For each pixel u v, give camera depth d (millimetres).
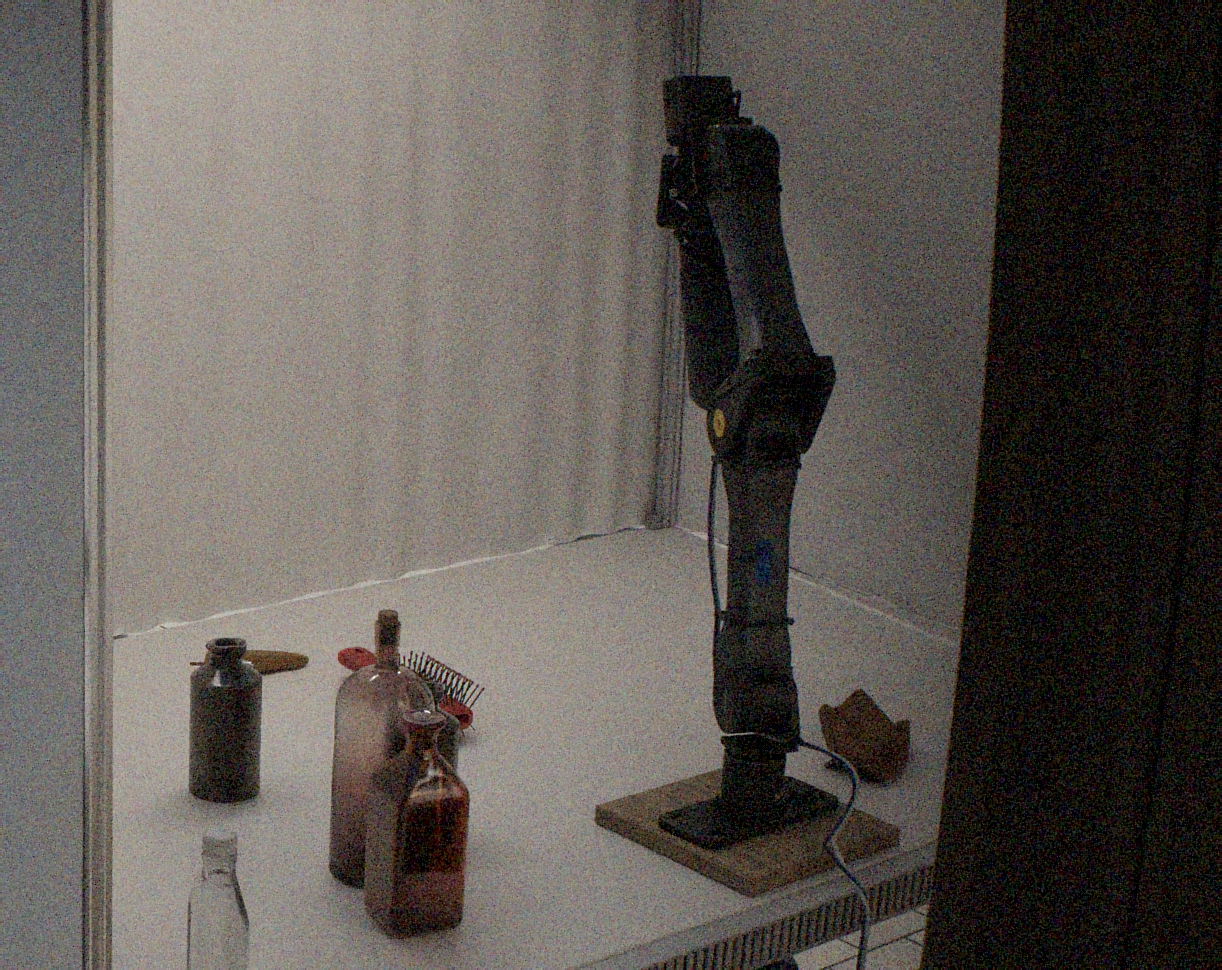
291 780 2672
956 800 1598
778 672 2470
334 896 2414
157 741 2773
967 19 2886
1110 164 1397
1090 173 1410
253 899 2409
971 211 2950
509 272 3237
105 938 1980
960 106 2928
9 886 2045
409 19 3041
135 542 3054
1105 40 1378
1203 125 1334
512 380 3290
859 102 3065
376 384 3181
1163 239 1377
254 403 3090
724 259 2423
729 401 2401
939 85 2951
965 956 1614
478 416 3285
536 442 3343
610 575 3293
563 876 2449
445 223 3160
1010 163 1459
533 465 3351
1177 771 1444
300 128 3006
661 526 3479
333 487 3194
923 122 2986
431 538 3298
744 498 2428
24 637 1942
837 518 3246
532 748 2749
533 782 2663
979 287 2967
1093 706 1490
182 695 2900
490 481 3325
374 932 2342
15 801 2006
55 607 1900
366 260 3113
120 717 2839
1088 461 1458
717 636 2513
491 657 3010
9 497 1925
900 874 2448
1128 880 1490
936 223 3005
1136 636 1453
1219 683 1406
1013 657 1537
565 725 2810
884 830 2492
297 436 3137
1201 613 1408
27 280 1843
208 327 3015
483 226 3197
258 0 2926
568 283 3300
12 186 1837
